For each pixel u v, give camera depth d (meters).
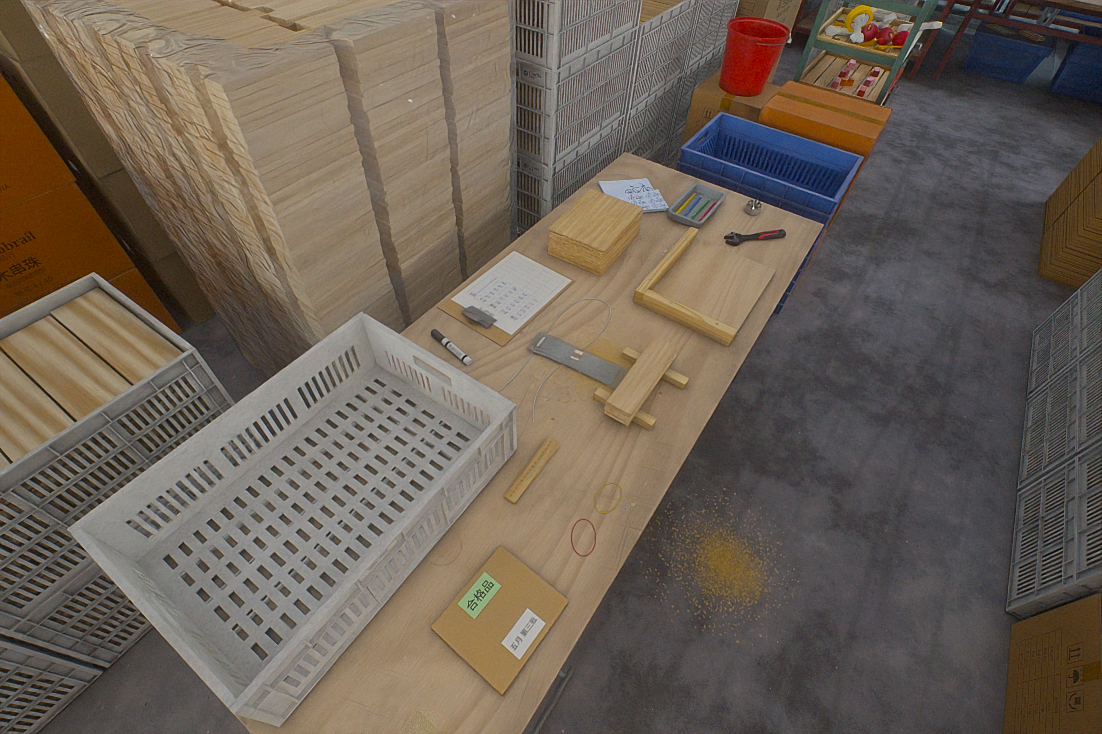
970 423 2.207
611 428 1.164
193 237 1.610
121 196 1.889
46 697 1.394
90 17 1.156
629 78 2.232
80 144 1.719
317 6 1.257
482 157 1.699
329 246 1.346
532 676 0.850
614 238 1.460
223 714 1.453
